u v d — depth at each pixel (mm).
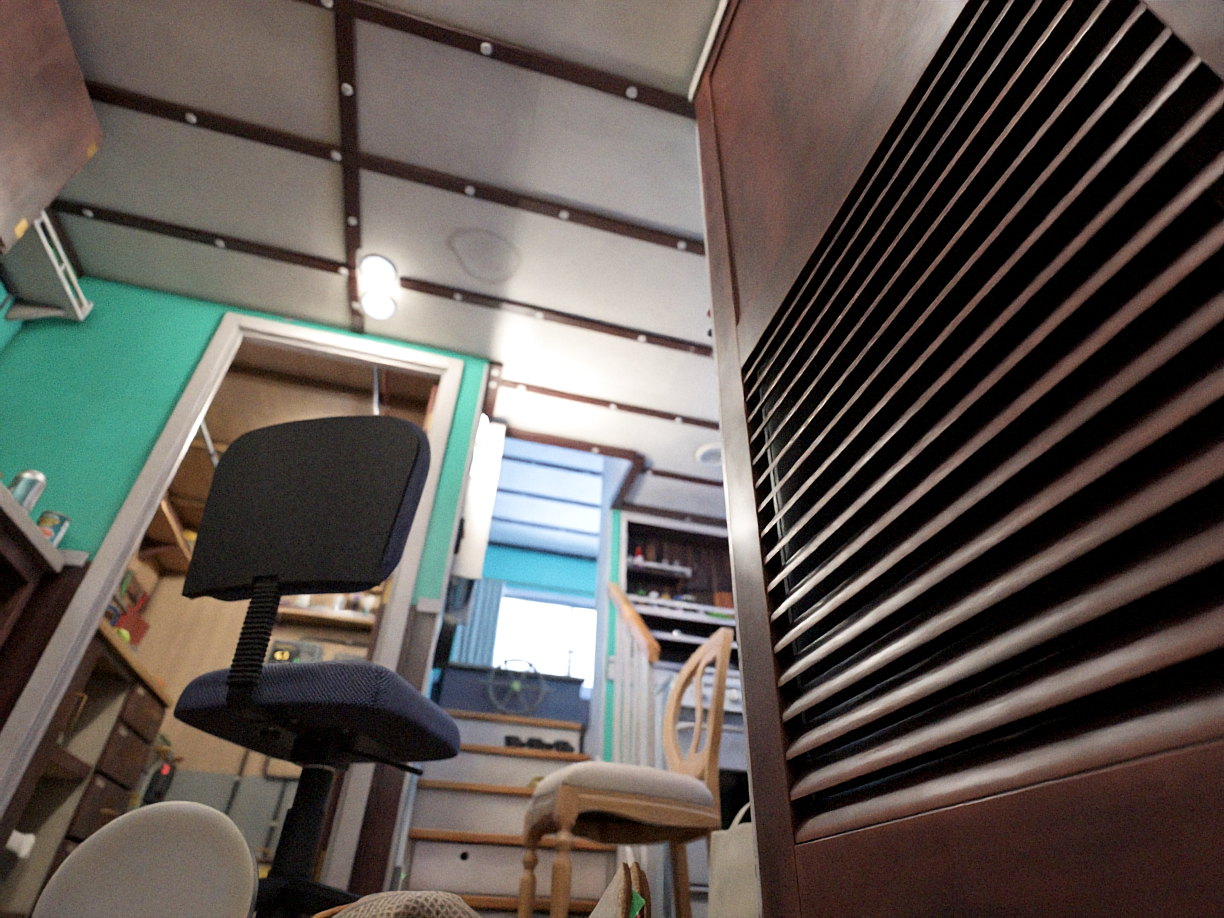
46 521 1833
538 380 2831
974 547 533
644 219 2199
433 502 2307
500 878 2208
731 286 1218
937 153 693
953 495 598
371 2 1709
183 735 3309
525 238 2270
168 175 2118
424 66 1836
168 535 3396
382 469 1344
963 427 636
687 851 2156
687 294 2443
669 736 2192
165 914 581
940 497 649
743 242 1220
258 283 2454
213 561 1303
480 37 1764
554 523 5646
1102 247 522
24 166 1665
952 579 614
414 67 1839
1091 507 465
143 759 2674
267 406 3015
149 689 2621
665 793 1697
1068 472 474
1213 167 402
